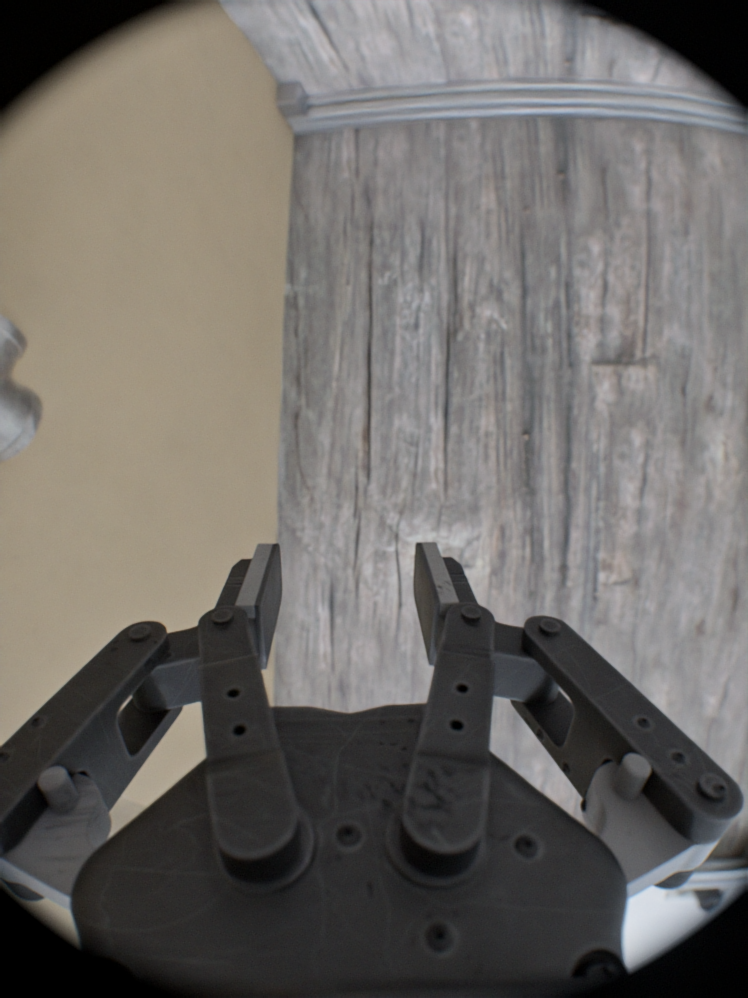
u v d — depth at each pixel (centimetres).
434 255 70.9
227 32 50.5
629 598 70.2
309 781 7.5
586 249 65.7
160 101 42.7
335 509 79.6
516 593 74.2
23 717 35.1
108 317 41.3
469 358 71.6
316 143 72.8
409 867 6.1
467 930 5.4
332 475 79.0
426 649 13.6
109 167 38.3
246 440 69.2
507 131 65.9
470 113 65.6
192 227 51.5
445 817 6.2
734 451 64.2
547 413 69.9
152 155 43.3
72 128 33.4
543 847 6.5
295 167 74.1
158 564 52.0
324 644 83.1
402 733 8.5
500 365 70.7
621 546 69.6
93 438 41.3
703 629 68.0
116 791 9.1
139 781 50.0
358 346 75.3
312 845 6.4
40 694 36.9
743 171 58.5
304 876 6.1
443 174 69.0
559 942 5.2
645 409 66.6
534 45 53.6
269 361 74.2
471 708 8.3
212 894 5.7
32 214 31.8
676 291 63.5
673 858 6.6
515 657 11.0
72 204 35.3
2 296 30.8
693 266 62.4
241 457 68.2
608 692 9.3
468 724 8.0
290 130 71.8
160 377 49.5
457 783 6.7
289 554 82.6
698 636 68.3
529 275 68.1
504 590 74.6
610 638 71.5
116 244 40.9
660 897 238.5
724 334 62.6
